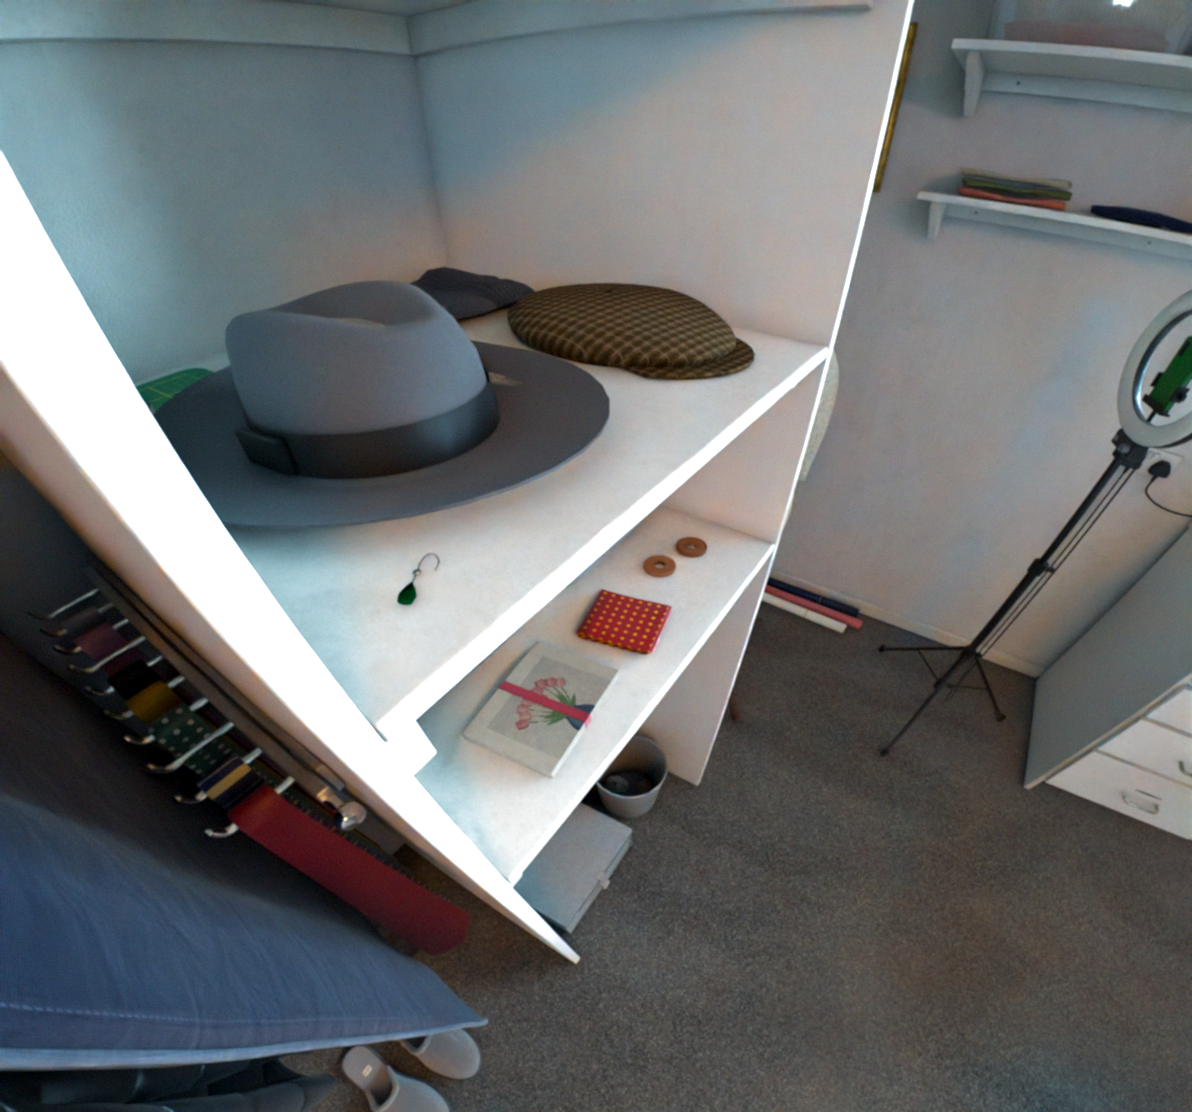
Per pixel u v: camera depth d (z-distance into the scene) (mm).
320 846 385
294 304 363
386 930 969
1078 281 1110
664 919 1278
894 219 1237
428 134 642
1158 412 890
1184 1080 913
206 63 419
